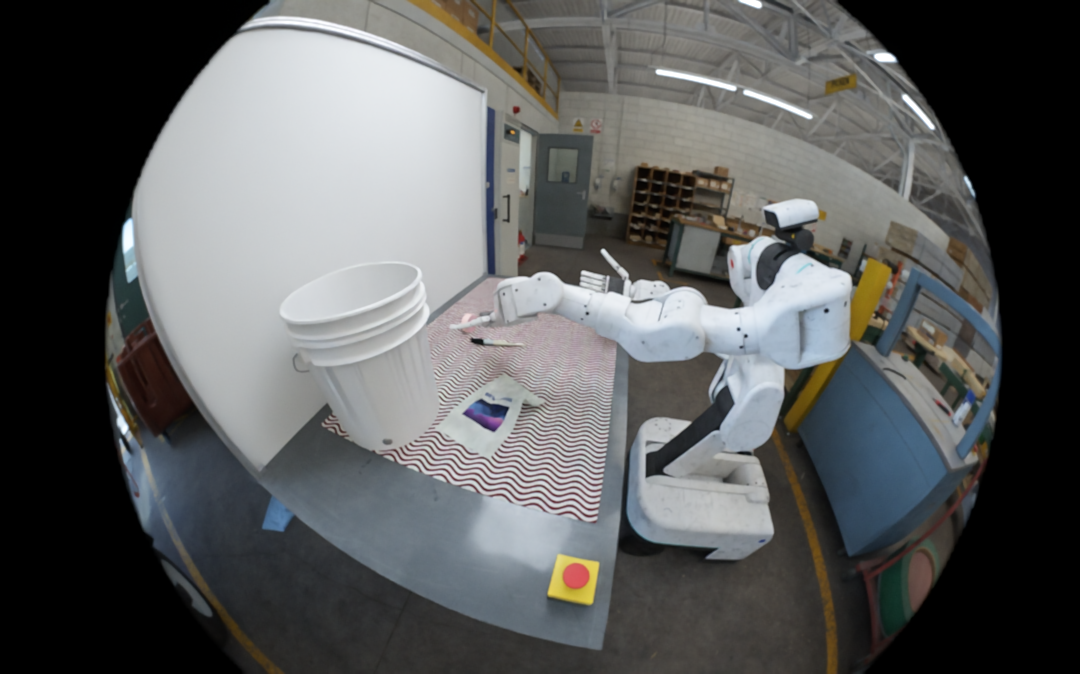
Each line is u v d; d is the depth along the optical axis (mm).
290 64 263
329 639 519
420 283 575
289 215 446
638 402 1774
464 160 1090
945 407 535
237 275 358
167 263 193
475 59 1839
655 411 1709
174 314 228
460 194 1141
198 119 135
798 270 421
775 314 360
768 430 645
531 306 567
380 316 425
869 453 804
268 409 472
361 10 651
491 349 940
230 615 351
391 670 503
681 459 855
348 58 391
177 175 152
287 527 838
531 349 954
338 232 603
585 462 593
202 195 228
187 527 535
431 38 1248
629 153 5385
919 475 475
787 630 577
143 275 138
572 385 810
